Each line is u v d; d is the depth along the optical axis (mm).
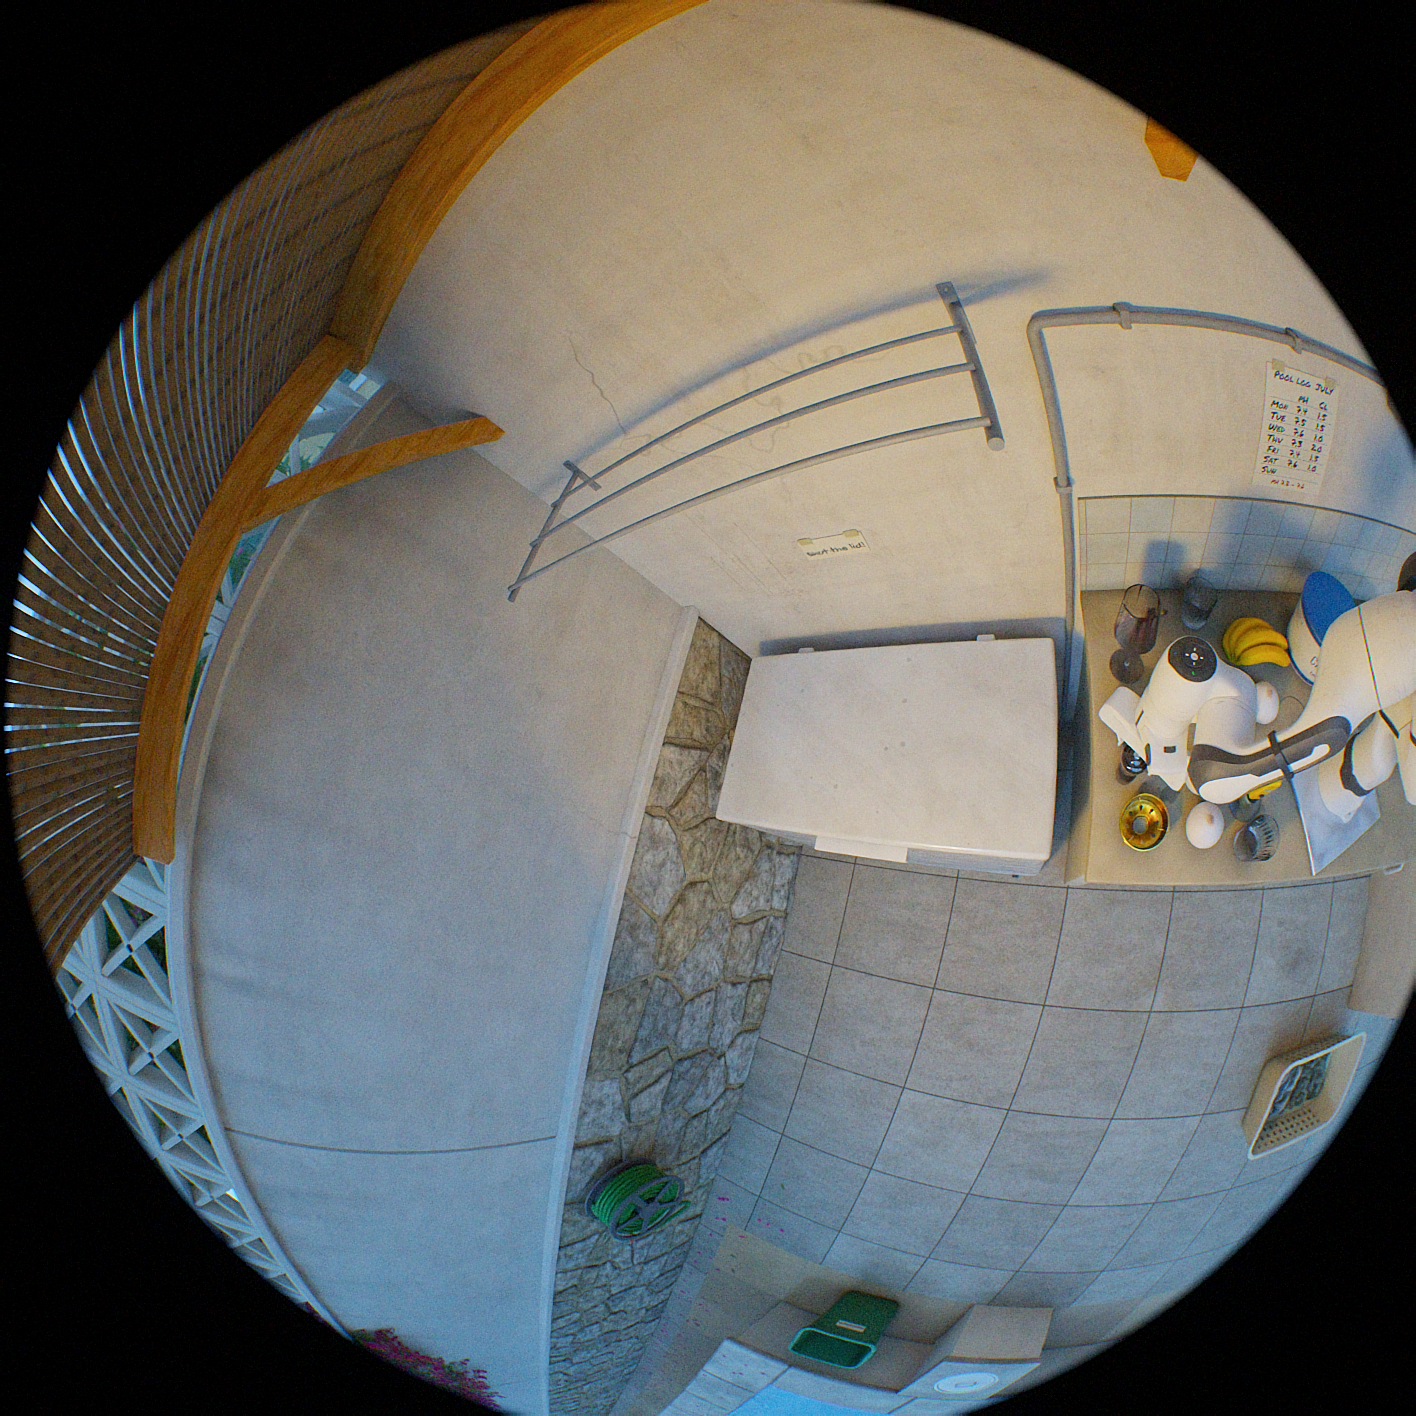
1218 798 328
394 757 771
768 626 1455
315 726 631
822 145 208
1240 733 303
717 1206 1412
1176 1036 782
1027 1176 841
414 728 809
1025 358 430
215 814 435
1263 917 712
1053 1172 788
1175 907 1003
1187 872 530
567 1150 922
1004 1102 1081
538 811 1052
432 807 836
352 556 670
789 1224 1203
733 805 1289
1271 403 192
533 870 1031
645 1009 1268
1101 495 596
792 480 839
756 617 1417
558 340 570
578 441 821
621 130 191
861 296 432
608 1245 950
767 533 1020
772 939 1826
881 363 535
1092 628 807
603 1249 919
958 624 1163
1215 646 597
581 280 452
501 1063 877
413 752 806
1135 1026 917
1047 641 913
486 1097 815
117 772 177
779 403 662
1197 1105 549
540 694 1061
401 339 515
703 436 770
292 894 556
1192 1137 471
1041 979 1231
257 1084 330
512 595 810
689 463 848
